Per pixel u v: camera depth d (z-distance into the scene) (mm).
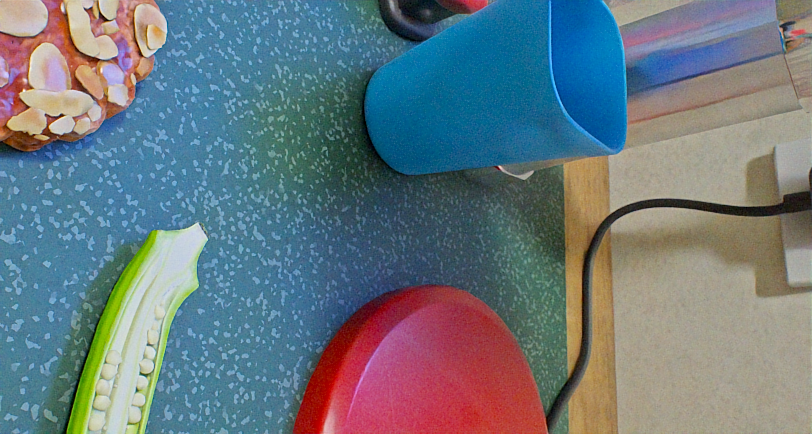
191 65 273
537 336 429
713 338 473
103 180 240
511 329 410
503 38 288
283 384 284
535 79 273
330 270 311
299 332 293
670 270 501
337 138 326
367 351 297
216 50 282
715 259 484
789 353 444
